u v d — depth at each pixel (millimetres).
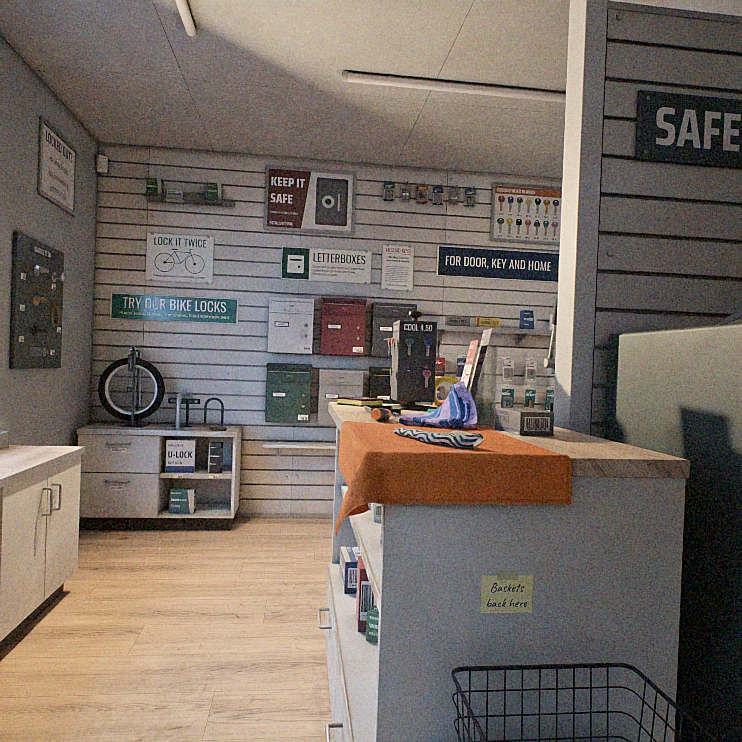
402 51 2558
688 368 1179
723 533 1067
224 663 2031
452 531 919
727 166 1549
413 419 1337
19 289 2751
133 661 2022
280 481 3961
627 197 1538
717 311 1562
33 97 2869
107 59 2721
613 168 1521
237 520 3856
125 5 2298
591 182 1514
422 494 898
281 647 2160
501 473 913
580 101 1518
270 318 3799
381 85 2875
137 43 2573
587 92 1509
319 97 3030
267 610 2477
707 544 1107
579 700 948
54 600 2499
